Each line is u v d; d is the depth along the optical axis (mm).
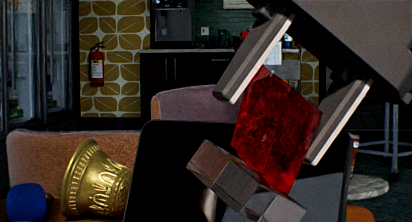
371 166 6210
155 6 8257
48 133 2144
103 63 8854
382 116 10292
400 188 5255
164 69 8255
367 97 12398
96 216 1147
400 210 4567
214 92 444
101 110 9013
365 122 9557
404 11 448
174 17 8476
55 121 6355
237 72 432
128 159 2109
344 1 432
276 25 432
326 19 429
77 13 6731
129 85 8947
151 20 8835
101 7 8899
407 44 449
